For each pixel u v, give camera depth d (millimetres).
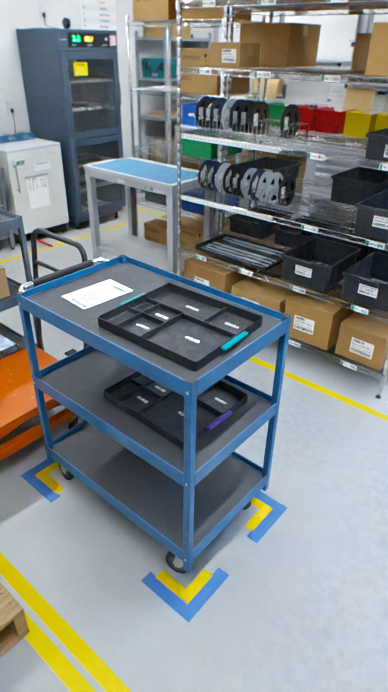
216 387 1862
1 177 4271
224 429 1666
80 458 2038
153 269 1941
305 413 2622
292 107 2616
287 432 2491
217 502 1853
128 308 1642
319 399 2727
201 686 1502
